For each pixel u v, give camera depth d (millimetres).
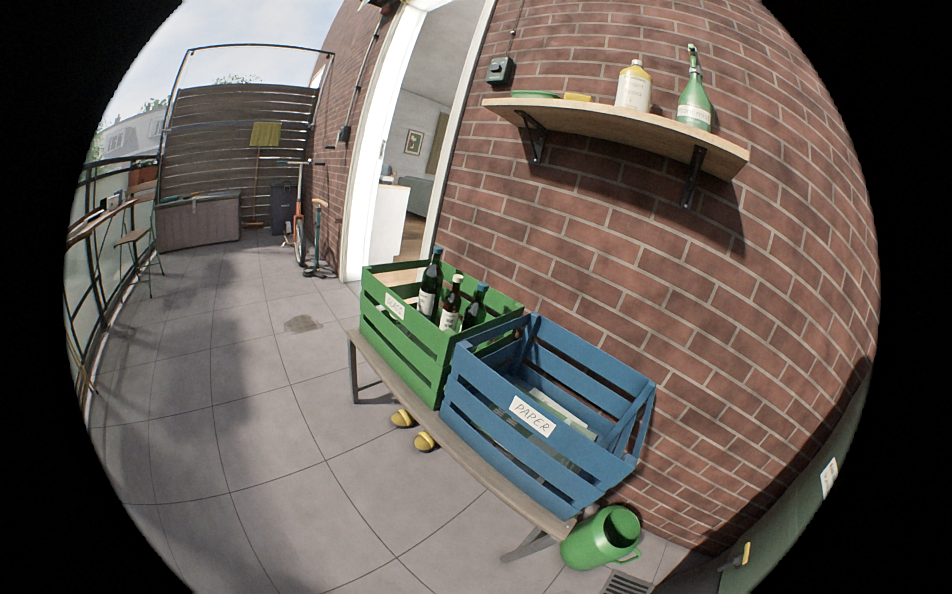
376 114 1383
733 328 382
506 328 609
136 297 641
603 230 593
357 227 1709
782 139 172
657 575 292
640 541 467
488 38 669
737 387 366
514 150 722
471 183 858
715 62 228
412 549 454
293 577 223
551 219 688
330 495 533
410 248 3000
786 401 233
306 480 543
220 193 1683
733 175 292
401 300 584
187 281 1108
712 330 424
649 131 359
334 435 743
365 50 1329
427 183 4332
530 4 509
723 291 397
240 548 202
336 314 1429
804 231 191
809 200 155
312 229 2365
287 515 403
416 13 1051
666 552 378
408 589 325
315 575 266
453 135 855
